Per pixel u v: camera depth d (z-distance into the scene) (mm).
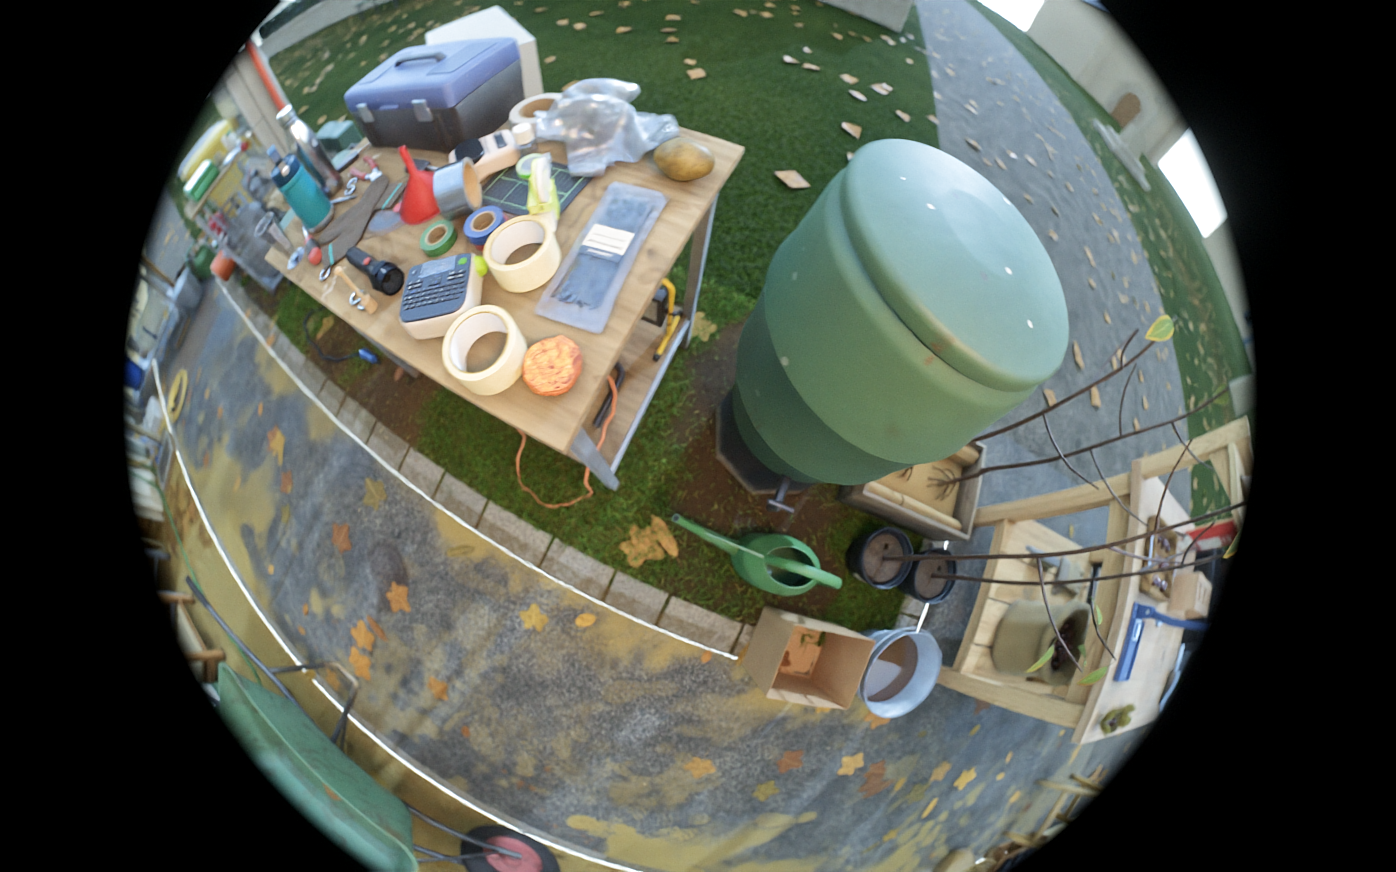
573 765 889
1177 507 501
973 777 862
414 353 464
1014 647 794
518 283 481
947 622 1131
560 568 1119
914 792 865
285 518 999
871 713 1009
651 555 1156
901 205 364
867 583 1083
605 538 1161
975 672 872
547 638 1040
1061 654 669
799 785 905
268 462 1056
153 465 795
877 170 385
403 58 447
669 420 1295
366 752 733
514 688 967
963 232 356
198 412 1023
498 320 449
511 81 564
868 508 1177
